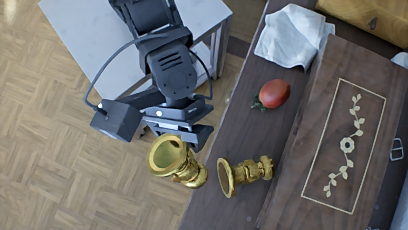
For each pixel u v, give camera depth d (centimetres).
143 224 158.4
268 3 93.3
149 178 162.6
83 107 168.3
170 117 64.0
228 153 85.4
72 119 167.0
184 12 113.5
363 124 74.2
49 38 174.9
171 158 65.9
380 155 72.9
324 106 74.7
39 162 162.5
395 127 74.2
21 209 157.8
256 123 86.9
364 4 81.5
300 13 89.5
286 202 70.7
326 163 72.4
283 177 71.7
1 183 159.8
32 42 174.3
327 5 88.6
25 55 172.9
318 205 70.7
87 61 109.7
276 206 70.5
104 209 159.2
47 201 159.0
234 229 81.9
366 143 73.4
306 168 72.1
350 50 77.4
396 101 75.4
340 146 73.1
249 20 178.6
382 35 89.8
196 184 71.3
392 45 92.0
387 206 83.4
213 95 170.7
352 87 75.7
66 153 163.8
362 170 72.2
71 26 111.9
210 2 114.4
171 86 56.9
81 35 111.4
